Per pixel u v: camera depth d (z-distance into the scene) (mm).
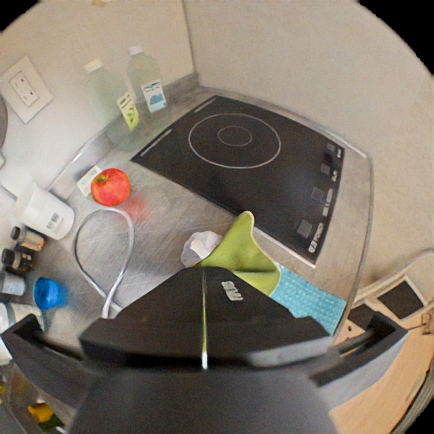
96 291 231
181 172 283
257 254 222
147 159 307
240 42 224
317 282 200
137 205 275
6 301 226
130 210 273
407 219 260
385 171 251
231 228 196
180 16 177
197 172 279
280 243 224
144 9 116
